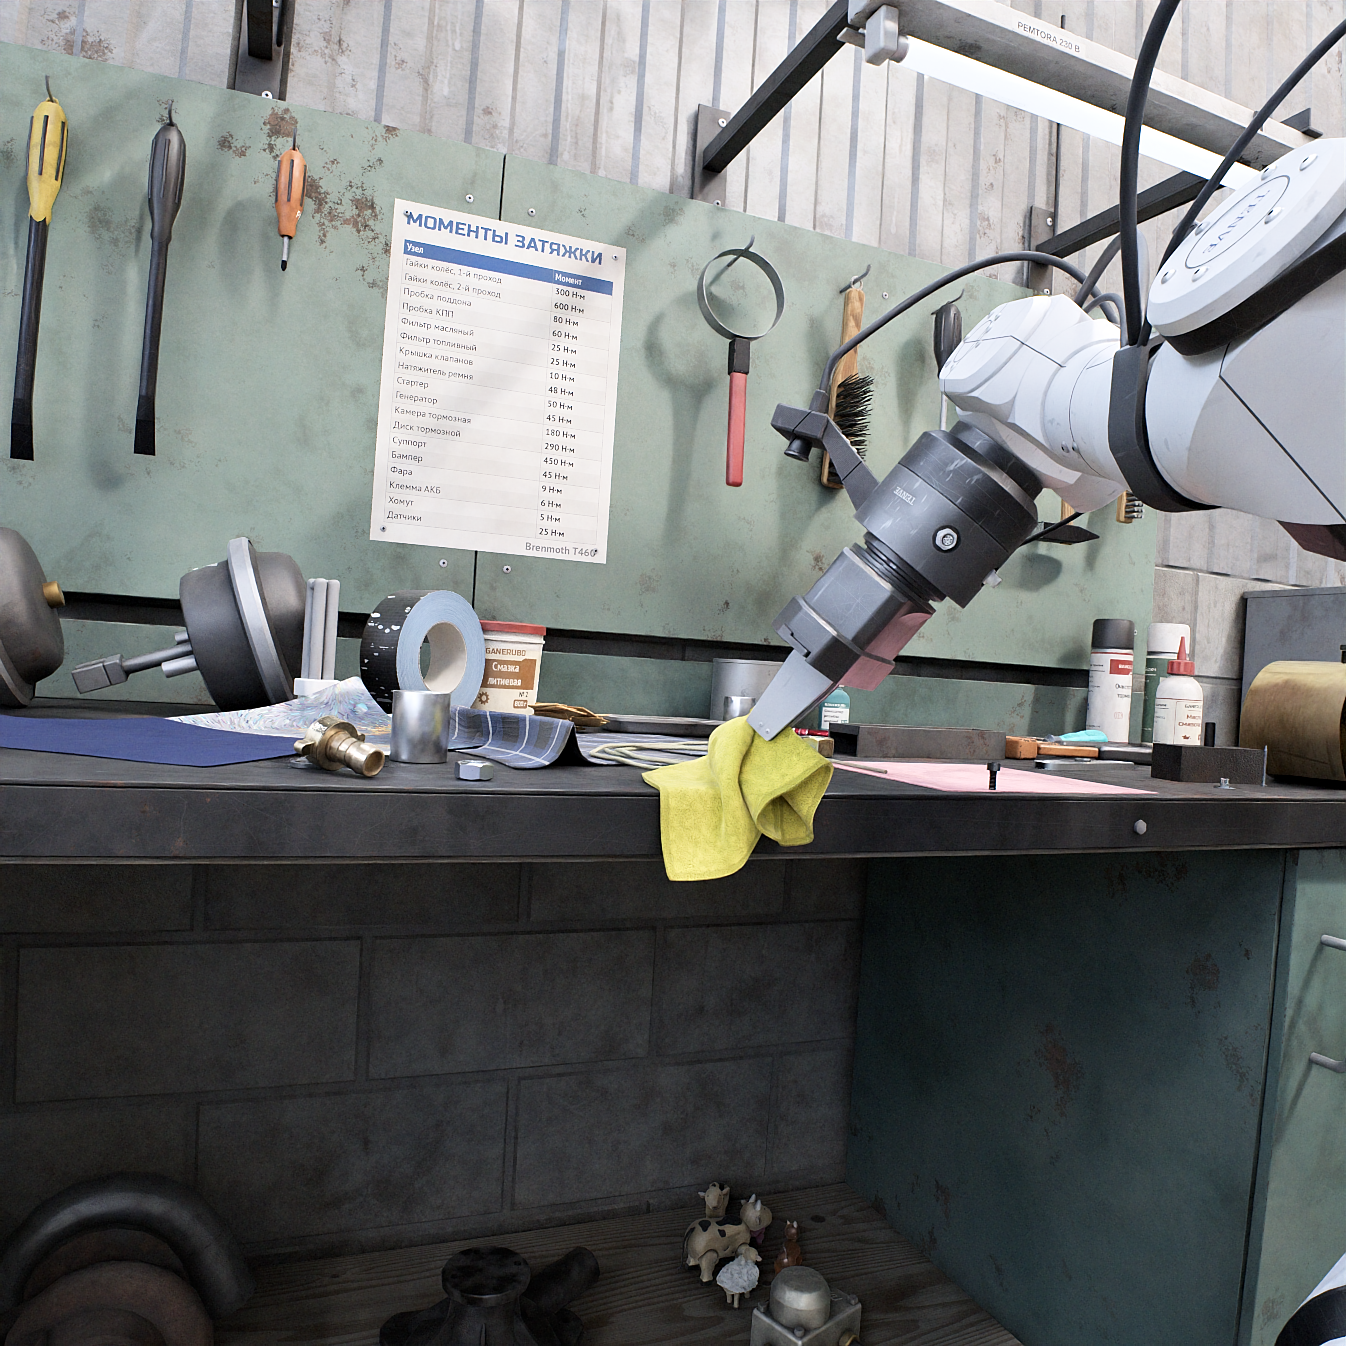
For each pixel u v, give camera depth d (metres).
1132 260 0.357
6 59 1.031
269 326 1.144
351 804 0.544
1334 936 0.889
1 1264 0.916
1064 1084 1.102
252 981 1.197
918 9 0.960
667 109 1.365
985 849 0.708
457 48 1.262
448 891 1.284
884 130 1.500
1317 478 0.324
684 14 1.378
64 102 1.054
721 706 1.290
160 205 1.046
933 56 0.981
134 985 1.147
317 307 1.163
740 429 1.302
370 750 0.575
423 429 1.213
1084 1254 1.054
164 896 1.157
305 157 1.152
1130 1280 0.994
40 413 1.058
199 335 1.116
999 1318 1.167
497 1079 1.317
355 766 0.574
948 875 1.318
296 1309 1.109
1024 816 0.720
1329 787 0.965
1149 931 1.009
